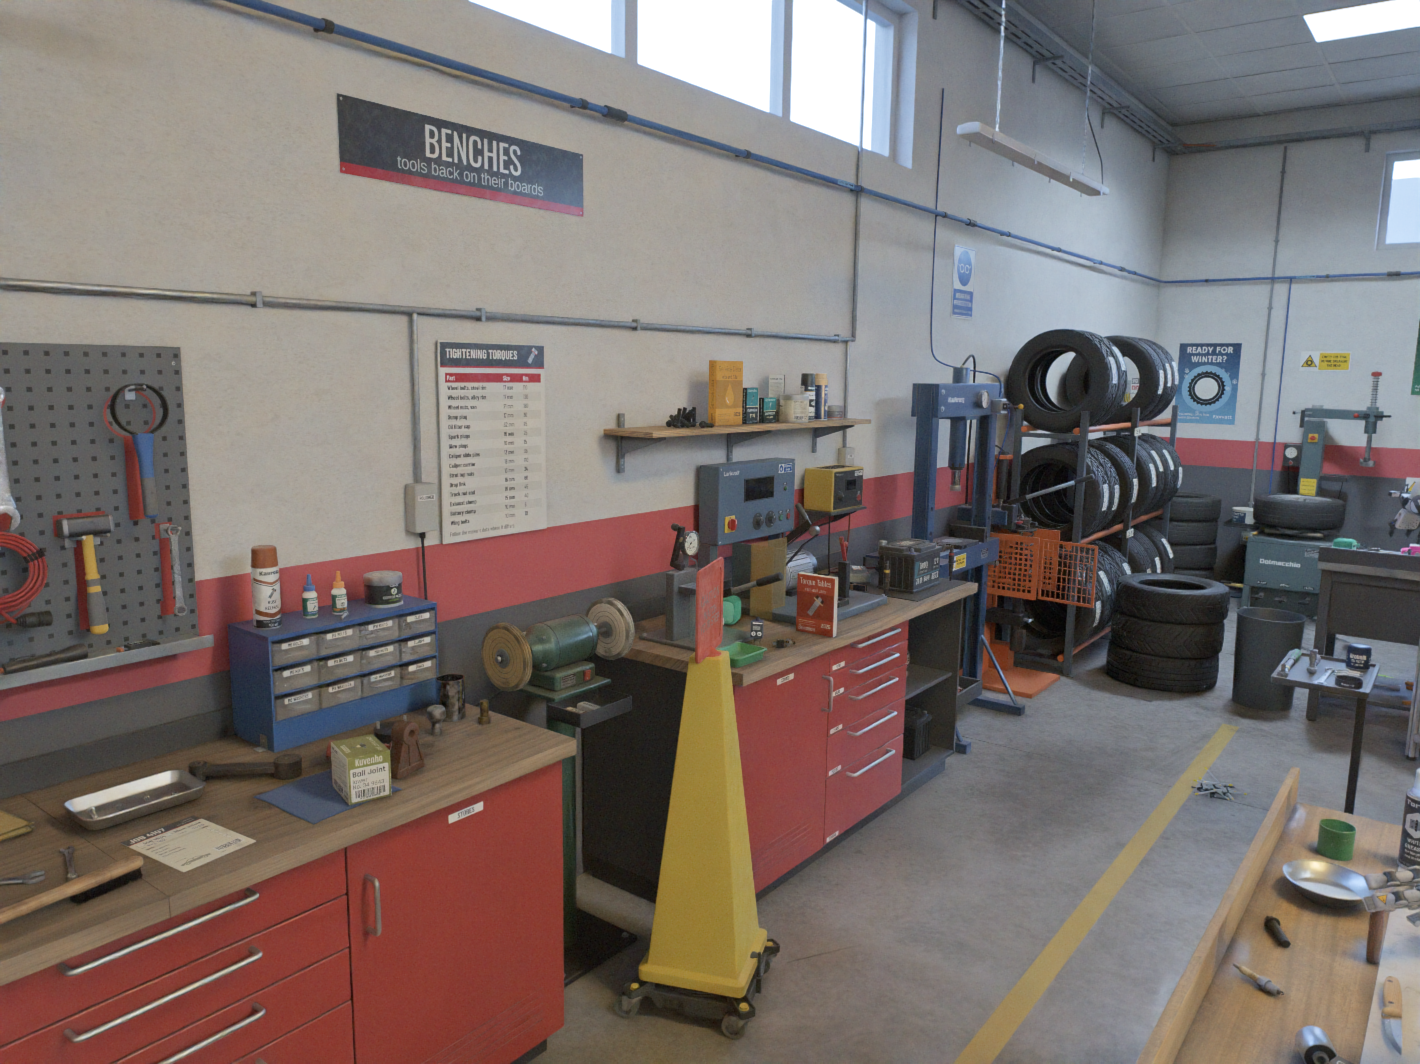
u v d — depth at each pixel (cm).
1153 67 711.7
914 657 473.9
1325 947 173.5
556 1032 280.6
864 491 508.0
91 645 225.2
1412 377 795.4
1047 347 613.7
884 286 502.2
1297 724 540.8
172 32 228.3
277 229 252.6
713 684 278.2
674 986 285.7
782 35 430.4
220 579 250.5
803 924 337.6
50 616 211.9
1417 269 785.6
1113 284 794.3
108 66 218.7
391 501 287.6
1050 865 380.8
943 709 467.8
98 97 217.9
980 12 539.8
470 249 300.1
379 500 284.4
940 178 538.2
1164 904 353.8
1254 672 562.1
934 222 538.1
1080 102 693.7
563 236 329.0
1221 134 856.9
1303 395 842.1
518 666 286.0
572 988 300.7
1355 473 825.9
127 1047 177.5
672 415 366.4
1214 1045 147.5
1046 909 349.3
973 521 550.9
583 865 369.2
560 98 313.8
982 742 507.4
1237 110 823.7
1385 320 801.9
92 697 229.7
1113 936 333.1
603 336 348.5
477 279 303.3
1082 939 331.0
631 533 370.9
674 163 368.2
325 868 205.6
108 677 232.0
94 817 202.2
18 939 162.7
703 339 392.5
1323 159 814.8
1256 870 191.6
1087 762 483.1
